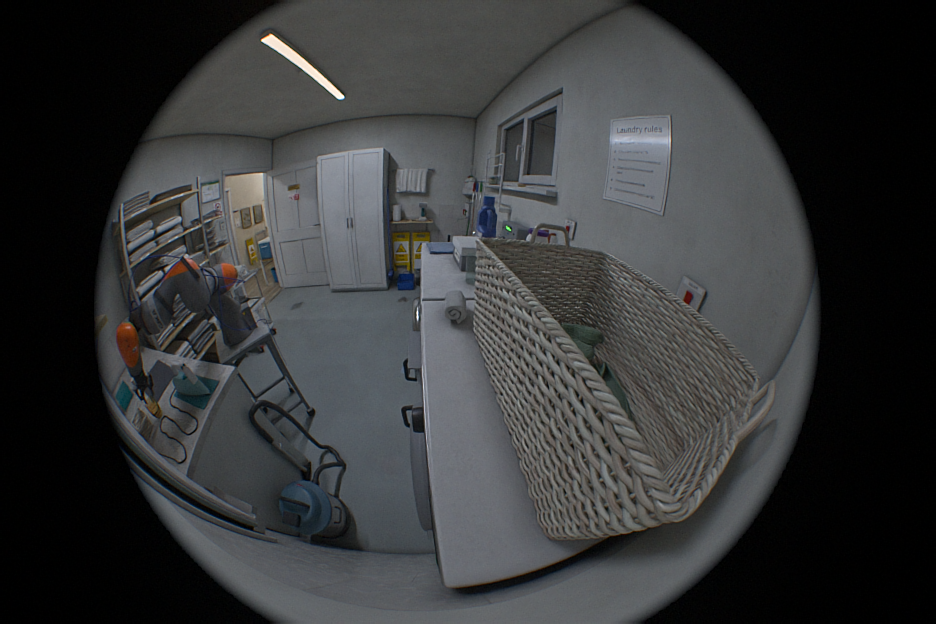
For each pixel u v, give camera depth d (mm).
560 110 786
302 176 2286
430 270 859
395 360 2019
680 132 244
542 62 695
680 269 405
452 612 63
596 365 360
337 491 944
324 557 264
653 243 493
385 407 1571
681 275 403
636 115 369
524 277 503
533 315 222
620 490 85
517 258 475
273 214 2448
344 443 1253
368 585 127
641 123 367
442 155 2620
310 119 1672
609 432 109
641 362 376
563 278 521
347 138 2234
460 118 2325
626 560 67
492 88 1348
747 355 182
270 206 2366
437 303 645
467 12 326
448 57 840
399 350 2141
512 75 1037
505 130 1652
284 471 774
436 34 545
